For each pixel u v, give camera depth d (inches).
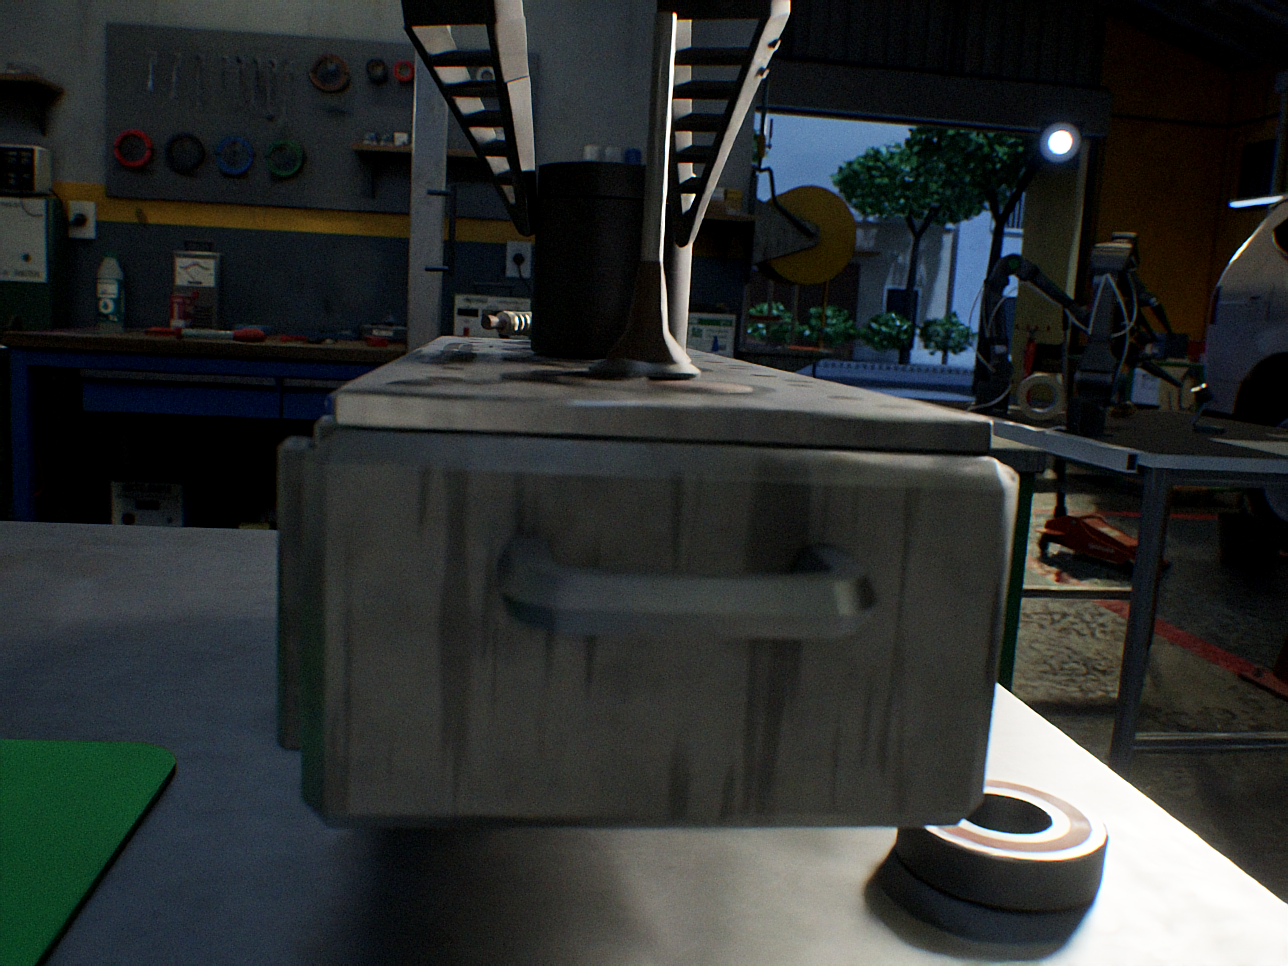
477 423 9.15
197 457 152.28
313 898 11.97
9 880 11.60
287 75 144.31
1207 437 108.58
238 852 12.85
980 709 9.65
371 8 145.90
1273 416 192.09
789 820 9.71
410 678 9.01
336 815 9.16
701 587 7.80
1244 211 538.71
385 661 8.97
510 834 13.73
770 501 9.13
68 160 144.39
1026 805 13.97
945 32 535.64
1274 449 99.36
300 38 144.90
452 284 152.69
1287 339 183.35
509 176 16.98
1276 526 190.42
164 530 29.72
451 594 8.95
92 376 122.10
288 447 9.43
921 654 9.50
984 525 9.39
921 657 9.50
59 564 25.47
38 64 142.12
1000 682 66.62
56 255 142.48
